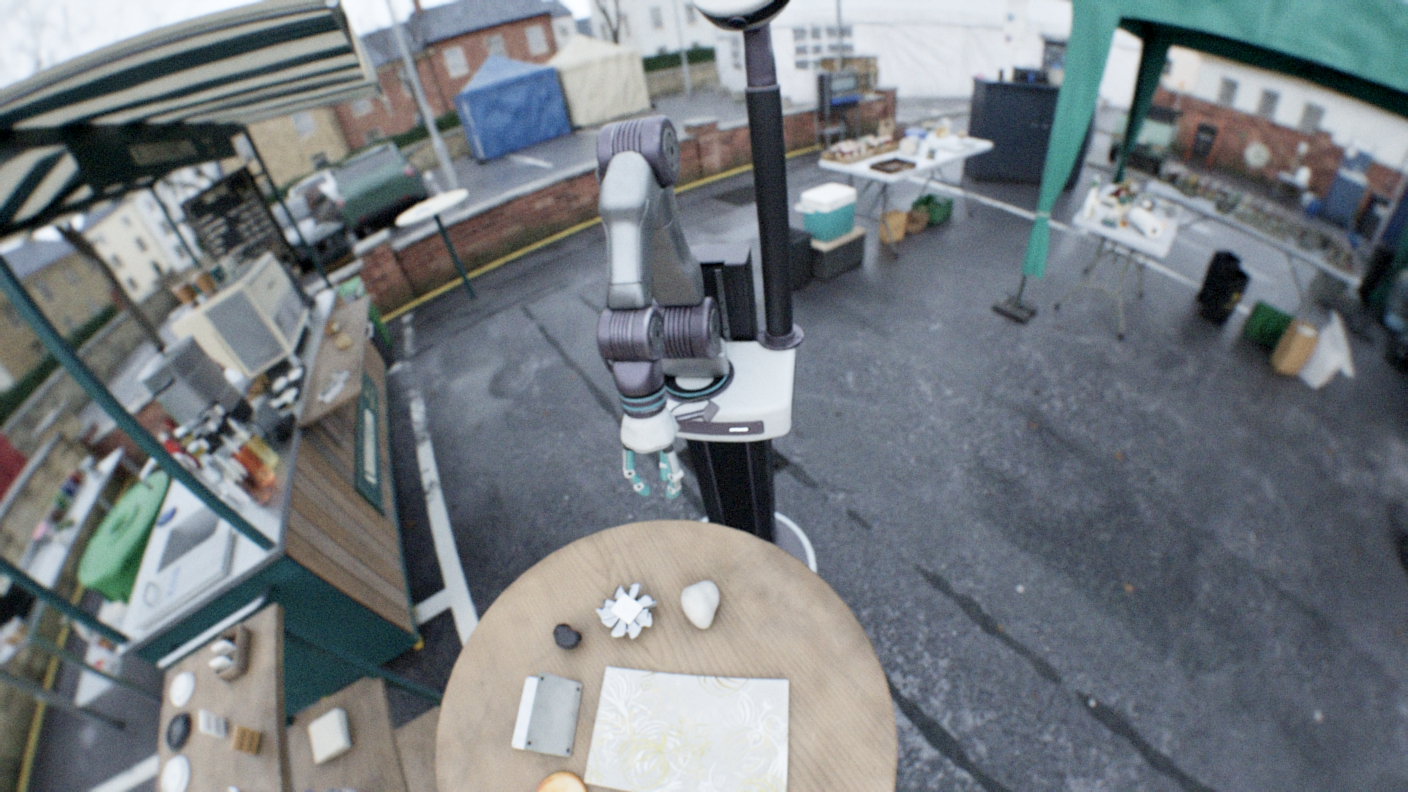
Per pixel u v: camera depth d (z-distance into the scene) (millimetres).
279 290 1803
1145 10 1145
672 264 603
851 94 5801
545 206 4655
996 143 4305
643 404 521
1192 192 2298
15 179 446
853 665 527
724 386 756
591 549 726
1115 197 2264
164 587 781
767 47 492
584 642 602
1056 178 2003
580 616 635
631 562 699
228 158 1389
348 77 1281
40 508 1572
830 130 6125
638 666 568
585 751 481
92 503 1291
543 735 463
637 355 489
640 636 602
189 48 440
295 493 1141
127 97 494
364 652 1270
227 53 555
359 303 2159
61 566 946
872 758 432
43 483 1675
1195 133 5000
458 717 518
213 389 1050
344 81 1400
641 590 659
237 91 911
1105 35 1362
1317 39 610
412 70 5158
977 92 4162
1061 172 1955
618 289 477
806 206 3072
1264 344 1976
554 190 4620
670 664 566
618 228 462
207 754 461
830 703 495
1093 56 1471
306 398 1473
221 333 1454
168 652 730
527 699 534
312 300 2330
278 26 545
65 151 593
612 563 702
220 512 780
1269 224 1919
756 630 588
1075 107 1693
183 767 420
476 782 447
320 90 1409
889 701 481
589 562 707
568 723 500
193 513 1047
